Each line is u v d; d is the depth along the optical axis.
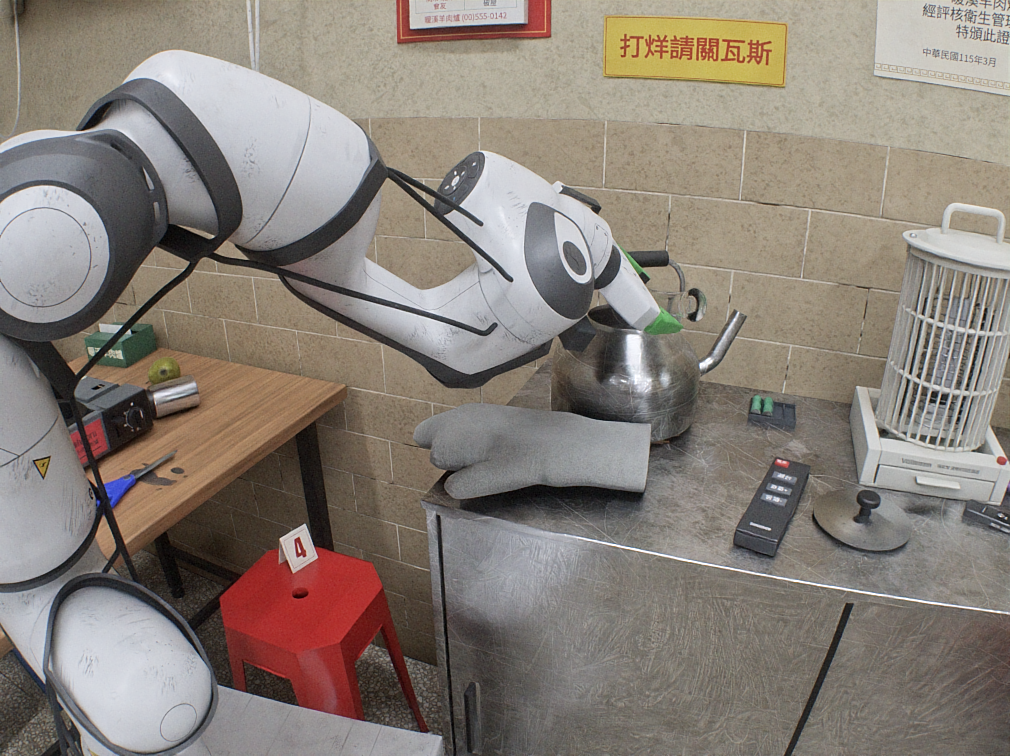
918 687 0.628
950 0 0.712
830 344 0.952
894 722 0.656
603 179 0.996
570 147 0.995
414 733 0.763
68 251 0.279
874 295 0.901
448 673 0.868
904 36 0.755
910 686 0.632
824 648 0.636
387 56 1.046
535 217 0.573
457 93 1.028
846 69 0.805
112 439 1.016
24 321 0.283
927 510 0.702
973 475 0.697
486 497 0.755
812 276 0.928
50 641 0.400
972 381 0.685
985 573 0.589
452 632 0.831
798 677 0.661
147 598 0.464
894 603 0.577
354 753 0.730
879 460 0.740
